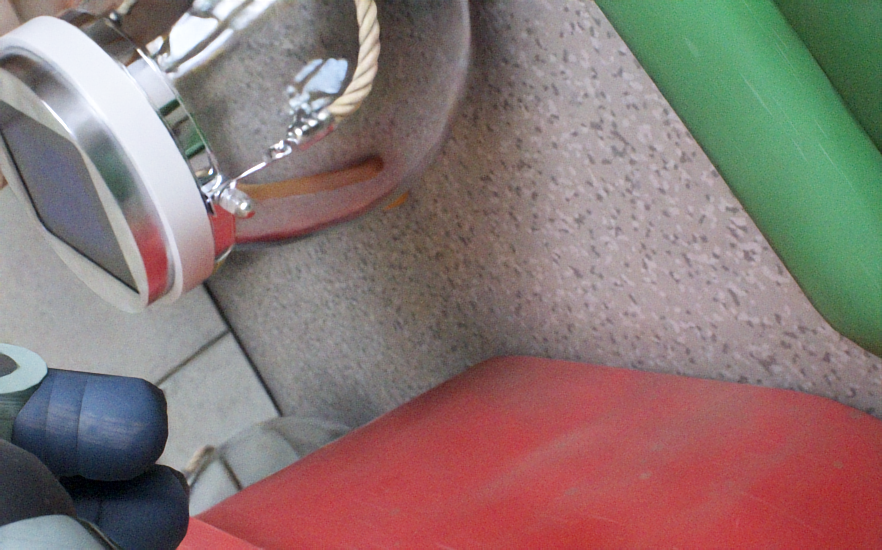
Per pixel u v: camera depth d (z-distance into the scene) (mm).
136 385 144
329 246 546
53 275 626
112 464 141
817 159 203
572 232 413
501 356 484
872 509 326
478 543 353
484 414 436
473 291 480
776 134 204
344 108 313
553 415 415
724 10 201
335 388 633
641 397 405
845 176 203
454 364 526
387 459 428
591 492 358
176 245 311
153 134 301
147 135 300
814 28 247
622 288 411
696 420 377
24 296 618
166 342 664
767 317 368
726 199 351
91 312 639
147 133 300
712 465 348
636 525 332
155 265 313
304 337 624
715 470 345
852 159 203
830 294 215
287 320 627
